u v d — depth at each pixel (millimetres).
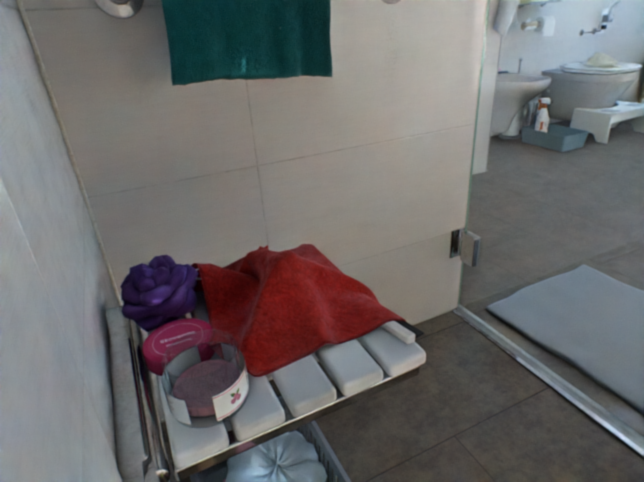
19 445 212
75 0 697
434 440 990
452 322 1348
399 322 581
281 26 750
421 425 1026
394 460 951
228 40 728
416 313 1337
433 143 1116
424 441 989
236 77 753
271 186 964
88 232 734
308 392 491
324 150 988
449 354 1226
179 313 589
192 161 869
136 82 775
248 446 471
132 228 868
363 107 989
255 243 1001
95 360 472
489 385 1122
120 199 838
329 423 1043
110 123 782
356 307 601
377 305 607
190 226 918
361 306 601
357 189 1067
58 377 310
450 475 916
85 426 350
